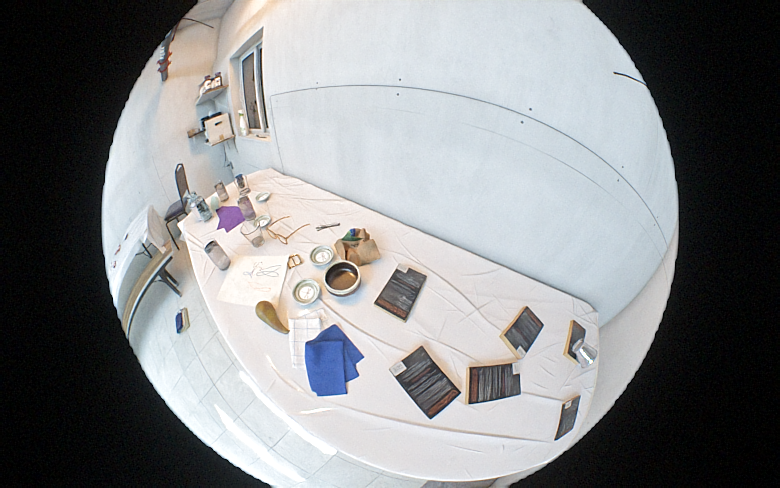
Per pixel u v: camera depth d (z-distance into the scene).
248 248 0.600
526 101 0.324
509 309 0.496
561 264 0.492
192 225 0.624
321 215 0.804
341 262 0.549
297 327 0.405
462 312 0.495
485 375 0.321
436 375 0.335
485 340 0.419
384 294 0.512
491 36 0.260
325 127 0.714
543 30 0.158
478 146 0.471
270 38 0.507
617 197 0.252
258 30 0.483
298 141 0.857
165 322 0.519
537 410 0.193
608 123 0.184
